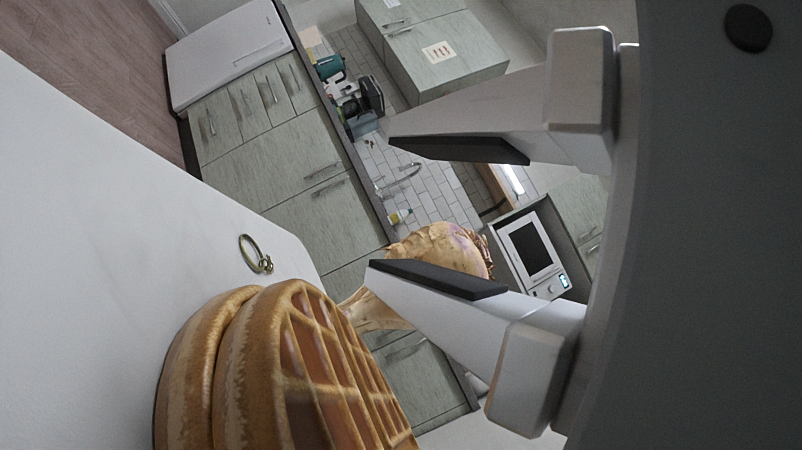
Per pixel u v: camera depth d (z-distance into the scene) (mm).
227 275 146
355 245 1484
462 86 2053
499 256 1725
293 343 87
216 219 160
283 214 1519
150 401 65
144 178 105
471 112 65
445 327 67
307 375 84
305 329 108
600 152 54
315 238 1494
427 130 74
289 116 1618
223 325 89
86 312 57
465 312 64
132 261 83
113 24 1154
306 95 1640
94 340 56
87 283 61
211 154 1592
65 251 57
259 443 54
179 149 1631
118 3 1225
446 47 1975
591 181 1702
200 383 67
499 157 75
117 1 1214
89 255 65
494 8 2454
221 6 2115
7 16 444
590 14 1687
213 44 1687
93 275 64
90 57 931
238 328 81
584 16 1745
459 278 80
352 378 129
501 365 53
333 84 1992
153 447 57
